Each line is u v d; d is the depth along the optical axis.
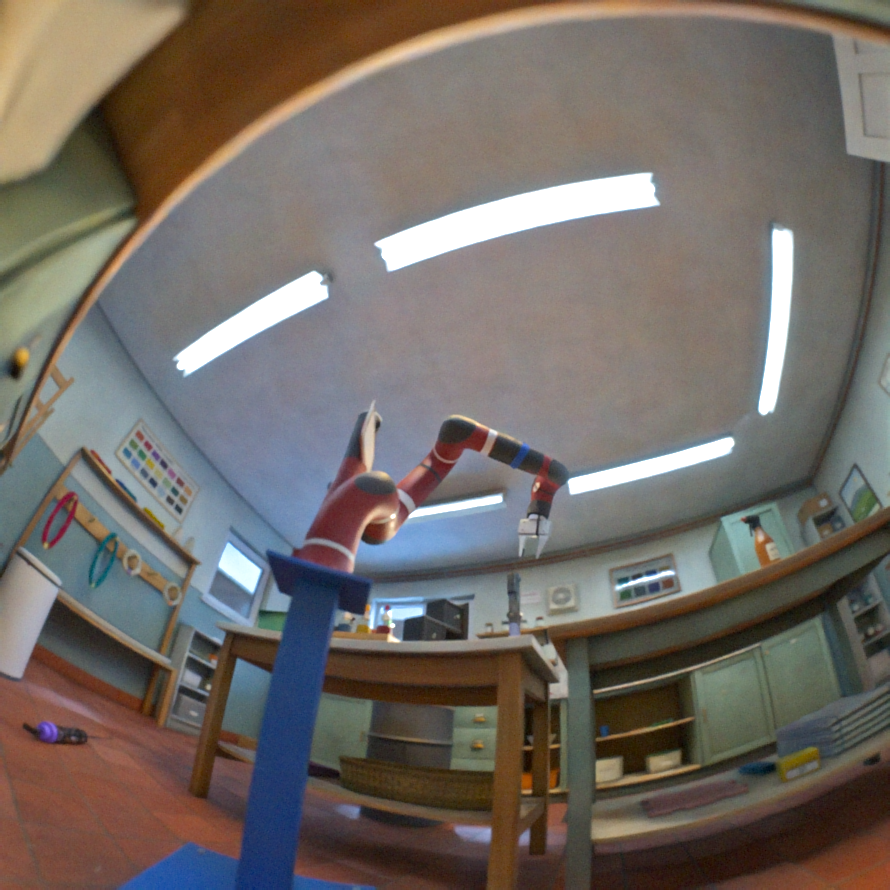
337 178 1.573
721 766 1.205
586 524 3.351
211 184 1.509
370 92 1.246
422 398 2.510
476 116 1.339
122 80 0.152
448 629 1.145
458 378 2.390
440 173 1.562
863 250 1.247
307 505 3.424
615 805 0.667
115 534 1.822
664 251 1.701
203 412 2.716
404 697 1.362
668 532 3.296
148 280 1.891
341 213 1.711
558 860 0.573
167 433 2.684
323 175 1.556
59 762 0.287
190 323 2.151
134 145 0.214
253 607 3.238
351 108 1.303
